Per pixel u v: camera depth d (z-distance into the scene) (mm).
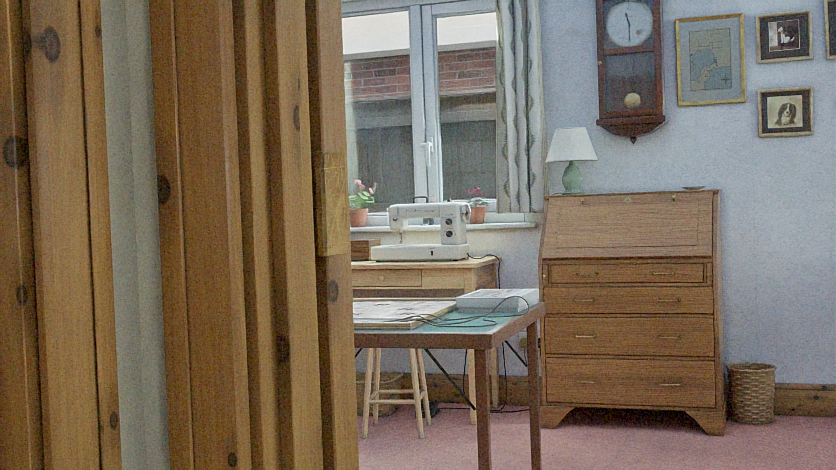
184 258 720
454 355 4899
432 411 4572
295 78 761
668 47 4482
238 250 712
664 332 4095
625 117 4424
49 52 645
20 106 641
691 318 4056
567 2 4631
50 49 646
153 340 753
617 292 4155
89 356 676
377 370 4421
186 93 716
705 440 3973
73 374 660
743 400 4216
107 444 687
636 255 4113
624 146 4568
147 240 751
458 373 4896
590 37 4601
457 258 4496
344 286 858
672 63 4478
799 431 4063
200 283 718
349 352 863
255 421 726
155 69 720
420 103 5032
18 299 639
